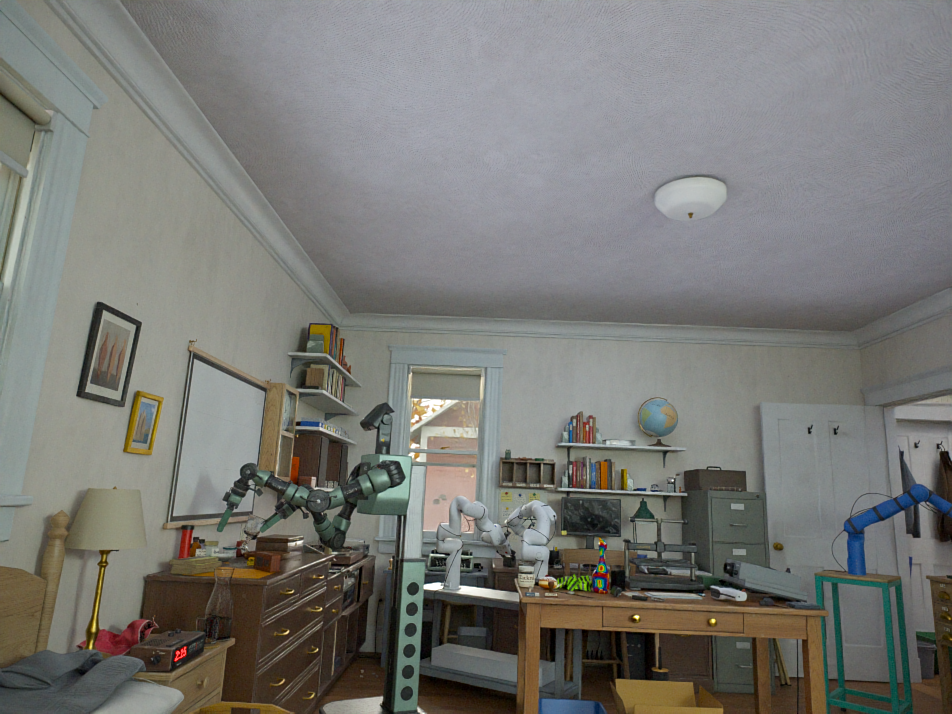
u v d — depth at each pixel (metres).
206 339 3.006
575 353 5.468
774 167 2.832
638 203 3.229
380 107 2.515
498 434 5.310
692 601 2.820
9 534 1.781
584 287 4.538
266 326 3.798
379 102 2.483
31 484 1.884
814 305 4.717
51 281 1.914
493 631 4.356
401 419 5.346
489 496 5.210
